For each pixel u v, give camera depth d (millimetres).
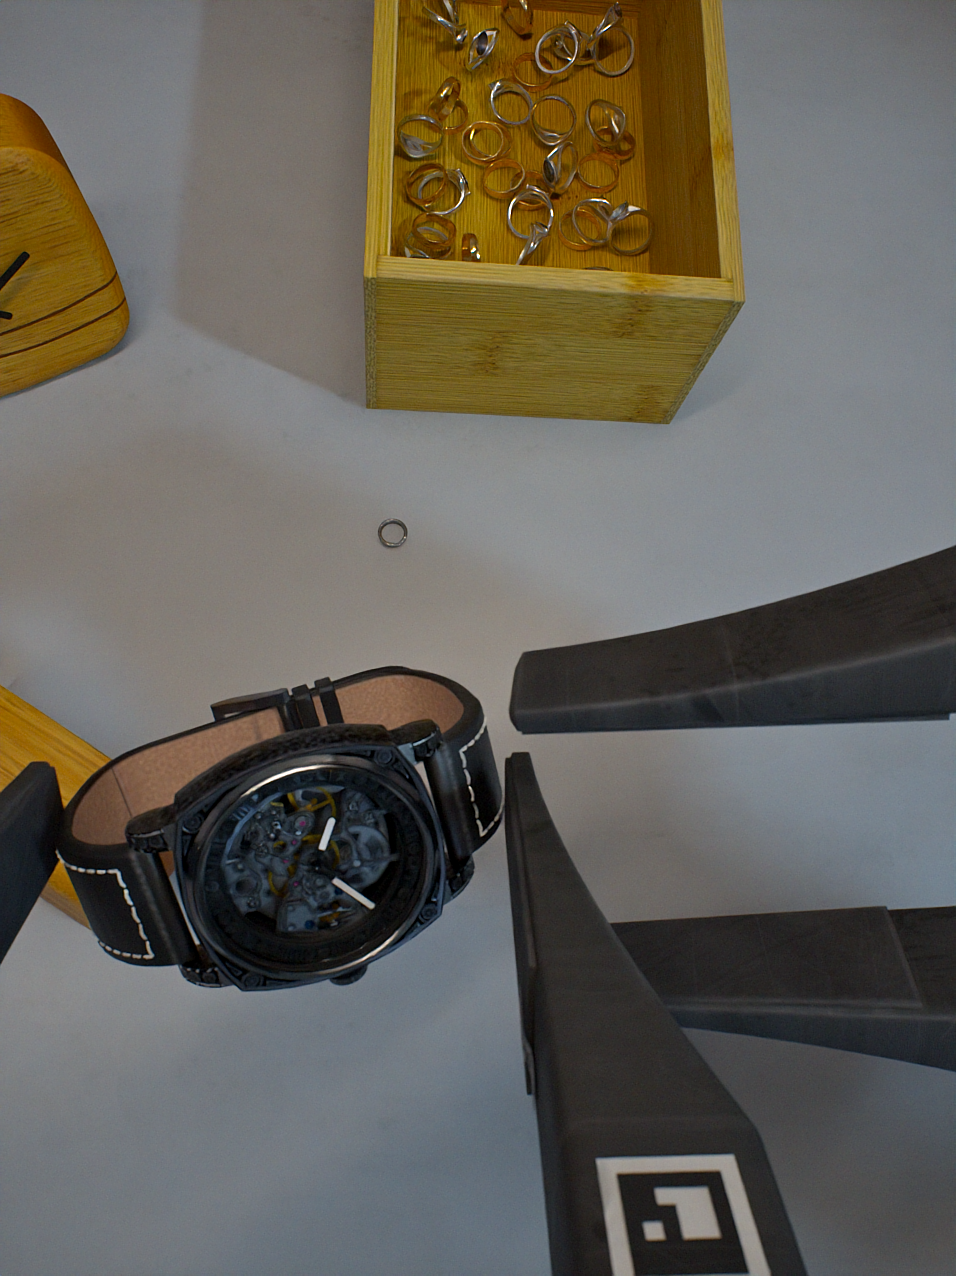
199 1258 320
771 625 144
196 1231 321
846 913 176
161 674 368
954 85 482
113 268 366
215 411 398
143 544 380
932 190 464
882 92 476
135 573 377
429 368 373
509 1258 329
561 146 412
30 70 431
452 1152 335
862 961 166
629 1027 114
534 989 127
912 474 423
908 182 464
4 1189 319
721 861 371
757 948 172
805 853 375
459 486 400
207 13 448
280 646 375
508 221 419
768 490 414
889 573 144
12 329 362
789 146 462
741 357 429
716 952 172
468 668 380
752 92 468
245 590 379
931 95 479
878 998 159
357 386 407
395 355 364
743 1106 349
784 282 442
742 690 133
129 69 436
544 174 418
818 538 410
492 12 452
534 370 374
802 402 426
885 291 446
